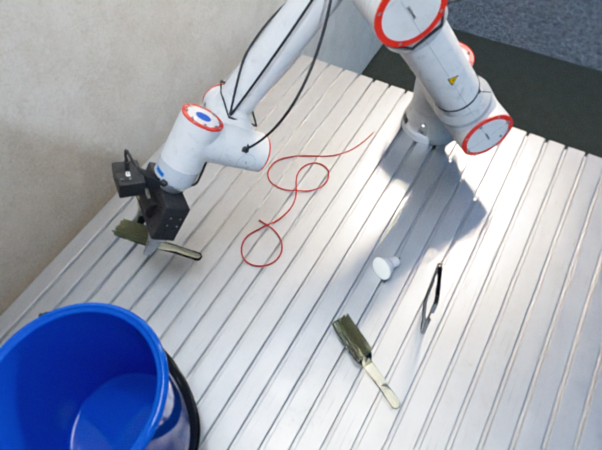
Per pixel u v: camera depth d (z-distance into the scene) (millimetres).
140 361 921
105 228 1179
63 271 1113
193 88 1408
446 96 954
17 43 893
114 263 1115
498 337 989
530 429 895
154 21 1170
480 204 1162
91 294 1078
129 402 941
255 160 974
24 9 880
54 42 958
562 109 2480
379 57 2746
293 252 1112
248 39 1559
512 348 976
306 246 1119
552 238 1106
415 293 1047
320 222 1167
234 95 964
